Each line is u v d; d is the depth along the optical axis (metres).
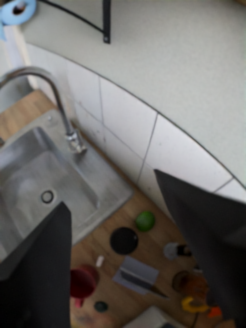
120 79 0.268
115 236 0.337
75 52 0.310
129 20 0.161
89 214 0.626
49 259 0.060
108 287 0.359
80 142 0.460
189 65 0.155
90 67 0.310
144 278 0.360
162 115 0.244
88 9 0.186
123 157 0.453
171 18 0.122
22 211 0.613
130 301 0.339
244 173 0.179
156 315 0.255
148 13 0.135
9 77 0.229
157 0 0.112
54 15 0.252
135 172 0.452
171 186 0.060
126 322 0.302
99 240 0.426
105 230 0.440
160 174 0.074
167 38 0.148
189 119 0.211
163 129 0.256
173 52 0.158
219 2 0.068
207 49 0.123
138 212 0.468
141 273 0.369
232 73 0.120
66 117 0.425
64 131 0.608
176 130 0.234
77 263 0.390
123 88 0.277
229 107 0.149
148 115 0.263
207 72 0.143
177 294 0.344
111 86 0.288
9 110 0.686
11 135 0.602
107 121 0.393
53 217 0.074
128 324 0.283
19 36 0.485
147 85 0.231
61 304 0.053
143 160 0.377
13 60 1.194
